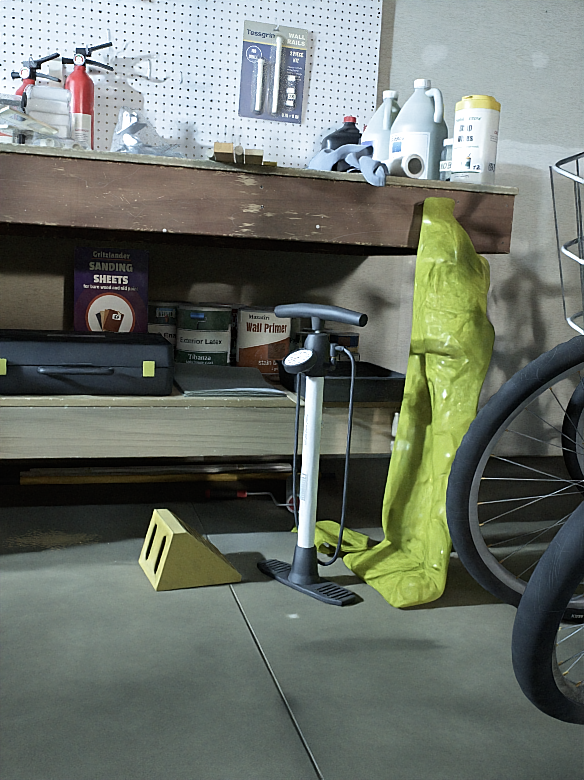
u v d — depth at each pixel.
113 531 1.997
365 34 2.637
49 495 2.275
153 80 2.483
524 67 2.830
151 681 1.286
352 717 1.211
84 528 2.008
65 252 2.517
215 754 1.101
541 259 2.970
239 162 1.671
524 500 2.476
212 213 1.683
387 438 1.996
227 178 1.680
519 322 2.987
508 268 2.939
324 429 1.947
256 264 2.686
